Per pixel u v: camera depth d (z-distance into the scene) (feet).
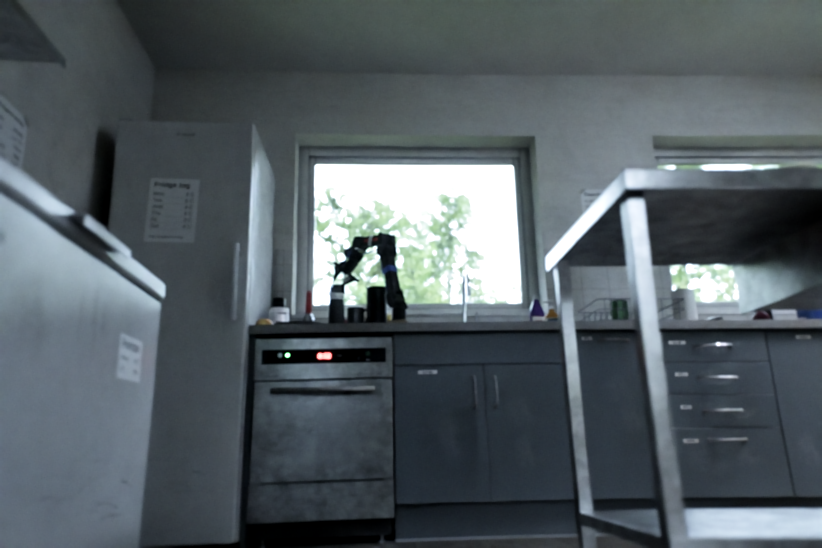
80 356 4.492
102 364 4.845
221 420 8.811
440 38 11.809
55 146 8.613
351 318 9.771
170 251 9.362
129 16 11.105
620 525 4.617
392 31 11.584
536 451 9.277
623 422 9.465
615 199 4.515
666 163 13.366
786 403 9.698
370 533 8.998
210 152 9.790
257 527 8.927
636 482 9.262
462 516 9.192
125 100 11.014
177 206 9.539
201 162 9.740
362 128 12.494
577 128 12.794
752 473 9.405
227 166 9.752
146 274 5.724
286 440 9.034
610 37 11.950
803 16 11.639
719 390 9.681
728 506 9.475
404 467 9.101
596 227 5.211
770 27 11.876
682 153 13.369
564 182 12.480
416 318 11.577
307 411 9.151
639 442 9.408
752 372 9.784
